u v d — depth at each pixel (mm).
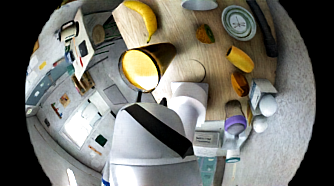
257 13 70
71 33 315
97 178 1340
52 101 1025
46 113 765
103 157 2345
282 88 127
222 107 326
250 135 424
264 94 163
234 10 107
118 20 214
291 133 66
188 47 233
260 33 114
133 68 159
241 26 130
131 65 156
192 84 297
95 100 3234
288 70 82
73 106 1745
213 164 1216
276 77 154
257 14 73
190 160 51
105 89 2243
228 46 188
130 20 211
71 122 2596
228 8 106
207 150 445
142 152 52
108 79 1896
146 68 151
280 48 89
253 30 114
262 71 178
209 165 1233
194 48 229
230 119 233
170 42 238
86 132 3262
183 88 288
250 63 157
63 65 872
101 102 3030
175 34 218
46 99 800
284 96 119
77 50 555
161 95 393
